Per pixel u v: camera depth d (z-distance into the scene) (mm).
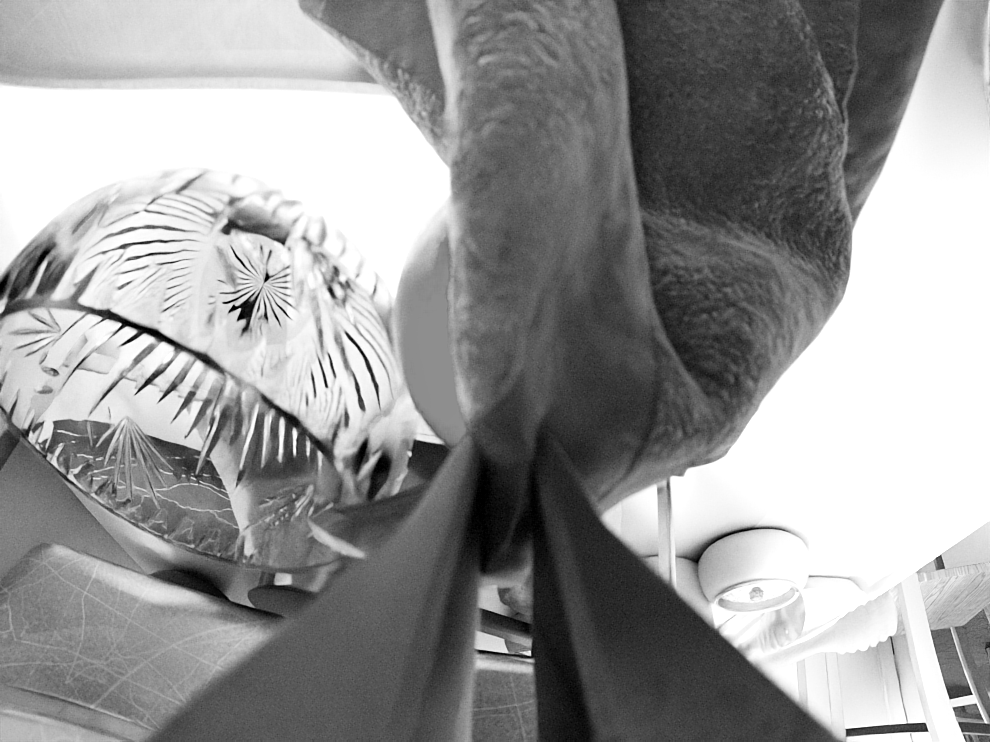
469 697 73
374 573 54
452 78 78
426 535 61
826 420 252
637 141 134
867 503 303
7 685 155
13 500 436
